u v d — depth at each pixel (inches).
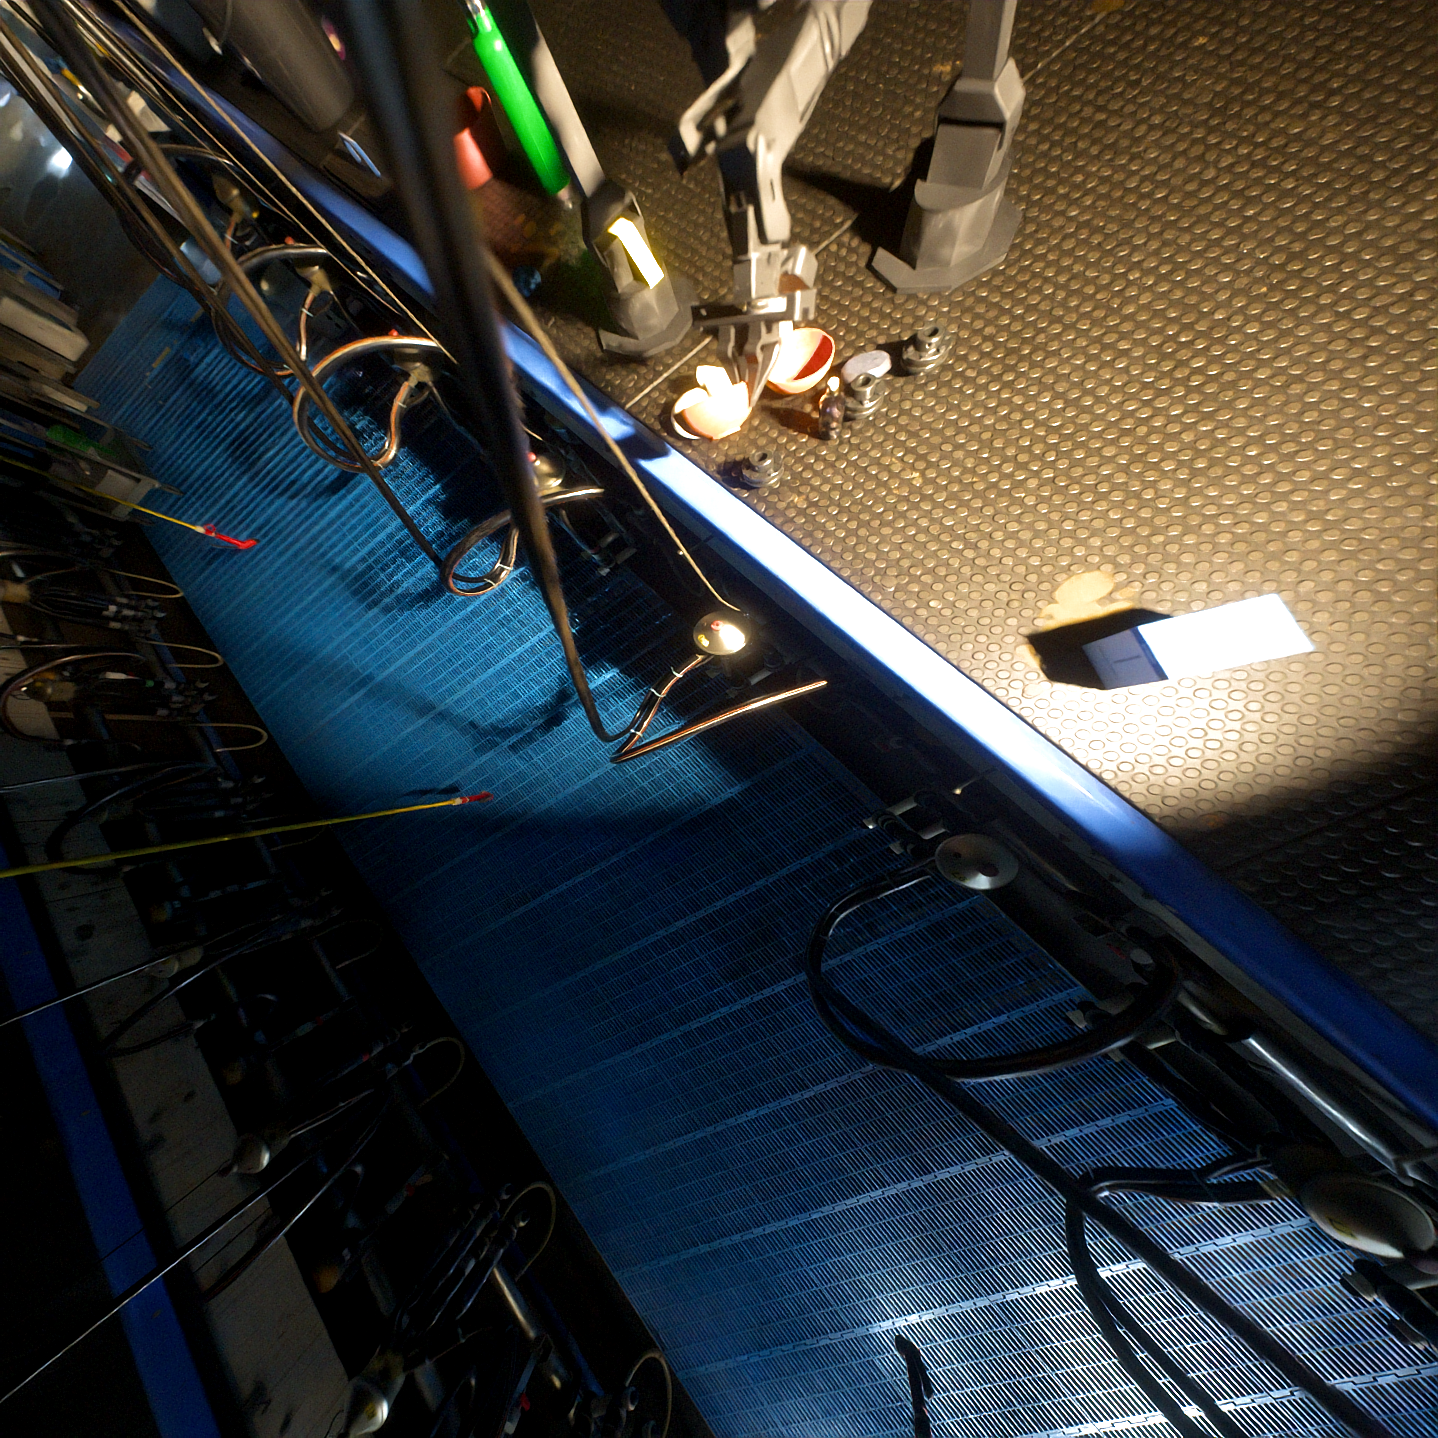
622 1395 47.37
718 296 29.62
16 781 56.38
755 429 28.16
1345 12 21.20
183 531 101.69
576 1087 64.08
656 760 65.29
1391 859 18.62
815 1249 53.92
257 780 70.54
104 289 120.43
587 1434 46.24
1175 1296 44.21
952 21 26.54
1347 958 18.77
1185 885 19.11
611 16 34.05
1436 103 20.02
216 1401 35.91
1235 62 22.32
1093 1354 45.84
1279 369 20.90
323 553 88.05
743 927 58.99
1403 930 18.37
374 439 86.67
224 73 49.17
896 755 59.52
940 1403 49.01
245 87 47.76
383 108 4.28
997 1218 48.87
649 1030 61.99
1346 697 19.39
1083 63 24.31
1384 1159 33.19
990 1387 48.20
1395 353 19.78
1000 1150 49.17
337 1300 48.62
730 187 15.41
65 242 128.99
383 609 82.05
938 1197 50.51
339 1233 46.89
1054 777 20.75
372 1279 48.45
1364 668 19.30
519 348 31.91
